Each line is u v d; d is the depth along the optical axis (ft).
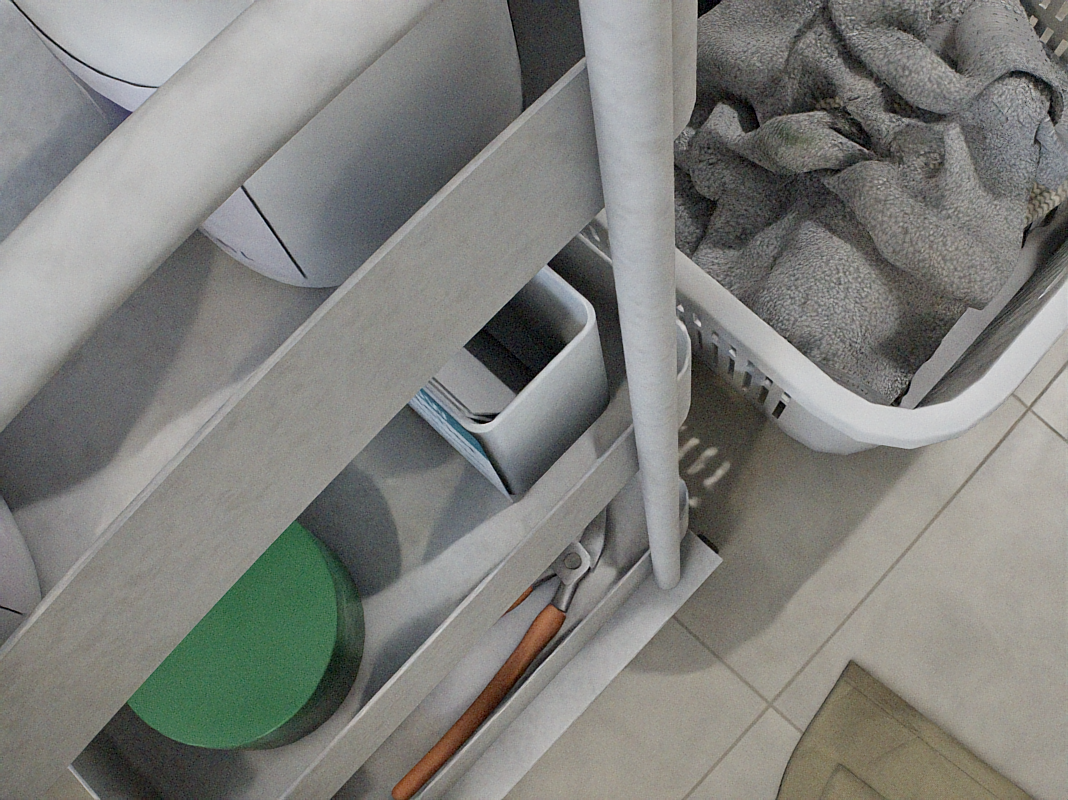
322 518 1.941
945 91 2.635
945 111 2.703
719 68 2.958
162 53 0.696
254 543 0.974
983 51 2.670
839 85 2.703
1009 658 3.030
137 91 0.724
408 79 0.844
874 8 2.712
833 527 3.104
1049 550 3.091
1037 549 3.091
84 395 1.043
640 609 2.828
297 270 0.994
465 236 0.897
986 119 2.759
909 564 3.083
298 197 0.881
